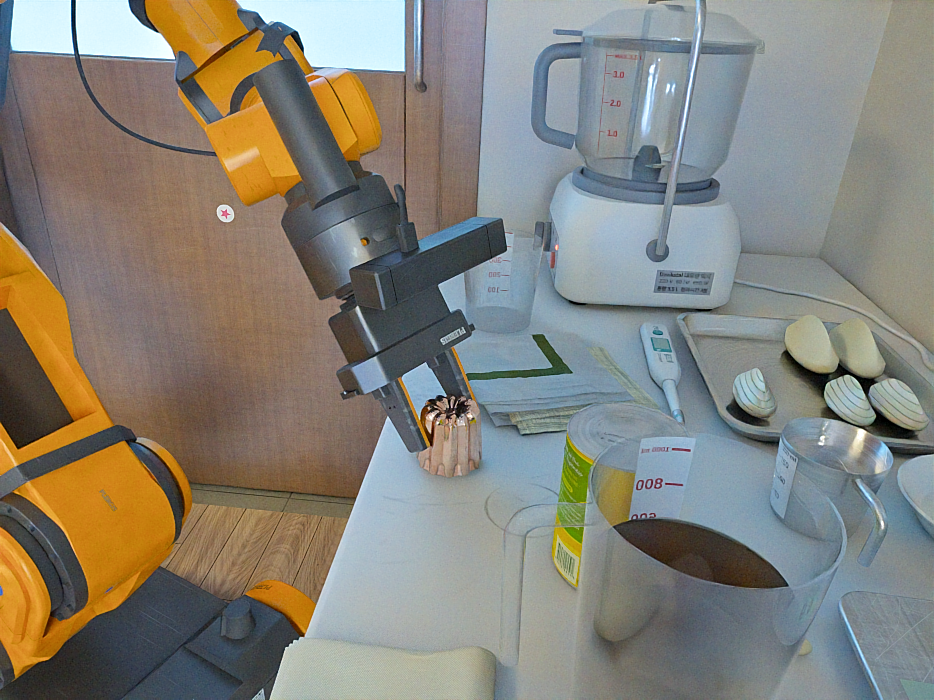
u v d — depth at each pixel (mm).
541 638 400
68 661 997
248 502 1589
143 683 946
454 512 497
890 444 569
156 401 1536
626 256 817
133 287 1413
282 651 1010
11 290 700
